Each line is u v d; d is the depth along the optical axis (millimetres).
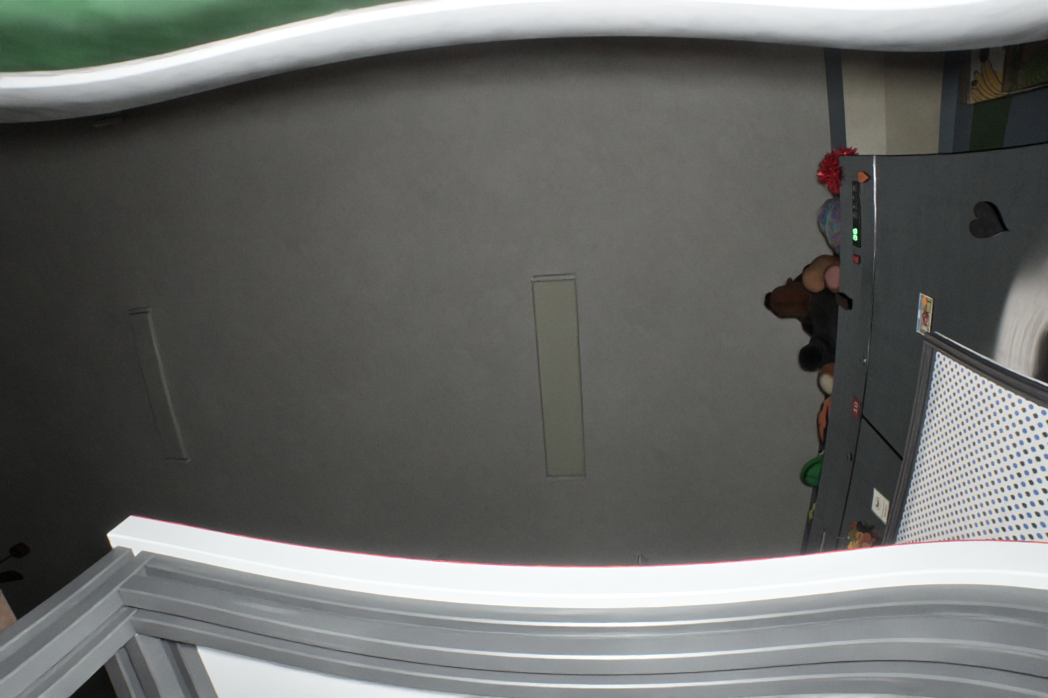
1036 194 690
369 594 371
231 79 244
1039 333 695
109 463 4122
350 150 3110
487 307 3273
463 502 3666
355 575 377
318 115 3071
